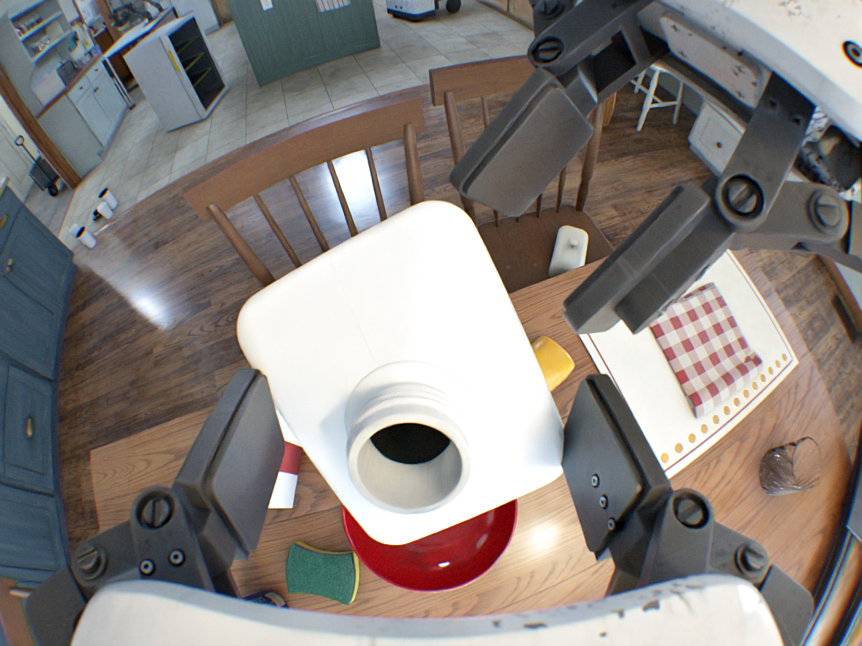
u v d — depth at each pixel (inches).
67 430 50.72
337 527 16.96
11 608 8.47
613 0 2.44
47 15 48.68
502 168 3.62
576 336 20.47
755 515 14.25
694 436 16.94
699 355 18.78
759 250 56.16
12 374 39.20
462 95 27.04
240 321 3.69
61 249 61.88
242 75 104.17
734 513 14.66
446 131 74.65
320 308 3.59
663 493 2.41
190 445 19.24
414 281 3.49
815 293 50.56
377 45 98.94
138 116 107.79
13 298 43.13
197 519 2.27
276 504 15.75
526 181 4.00
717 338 19.08
